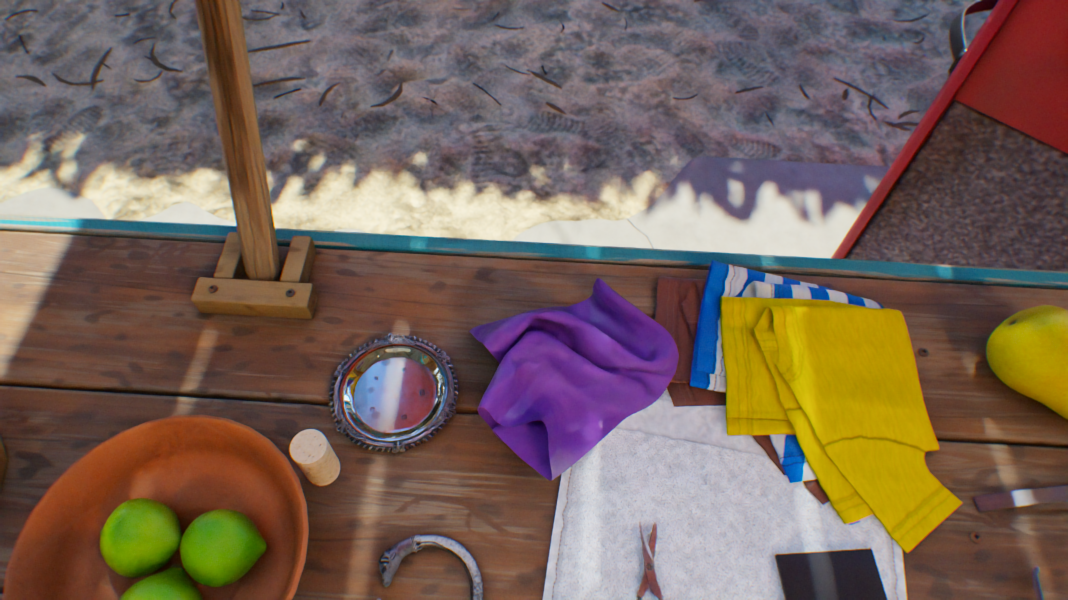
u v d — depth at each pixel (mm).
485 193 1795
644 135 1923
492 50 2112
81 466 430
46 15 2166
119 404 505
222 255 553
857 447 480
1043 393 489
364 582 443
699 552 454
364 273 570
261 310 538
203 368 522
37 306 548
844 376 498
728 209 1785
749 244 1726
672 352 489
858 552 449
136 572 414
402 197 1783
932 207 1211
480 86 2025
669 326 543
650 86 2036
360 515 466
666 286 559
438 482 479
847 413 486
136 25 2145
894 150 1910
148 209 1750
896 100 2021
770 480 481
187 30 2131
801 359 504
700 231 1745
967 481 485
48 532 418
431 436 490
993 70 1005
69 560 427
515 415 465
